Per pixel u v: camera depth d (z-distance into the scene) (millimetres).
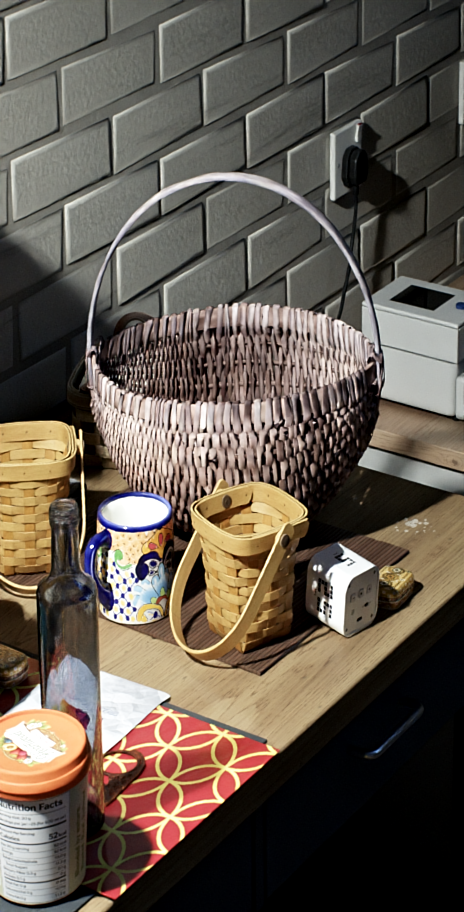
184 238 3530
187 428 2837
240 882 2627
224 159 3589
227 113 3582
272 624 2737
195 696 2665
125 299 3426
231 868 2606
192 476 2856
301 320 3039
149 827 2434
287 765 2584
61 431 2942
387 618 2812
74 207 3291
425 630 2814
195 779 2510
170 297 3522
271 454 2843
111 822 2443
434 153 4145
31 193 3207
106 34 3300
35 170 3208
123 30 3332
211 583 2735
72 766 2286
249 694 2667
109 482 3137
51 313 3286
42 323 3272
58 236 3273
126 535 2766
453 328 3696
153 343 3263
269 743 2578
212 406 2824
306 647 2756
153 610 2797
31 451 2952
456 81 4174
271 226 3730
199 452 2842
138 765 2529
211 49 3518
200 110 3518
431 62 4085
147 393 3065
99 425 2957
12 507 2866
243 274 3681
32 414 3284
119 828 2433
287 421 2837
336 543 2809
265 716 2626
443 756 3822
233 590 2711
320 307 3898
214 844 2479
